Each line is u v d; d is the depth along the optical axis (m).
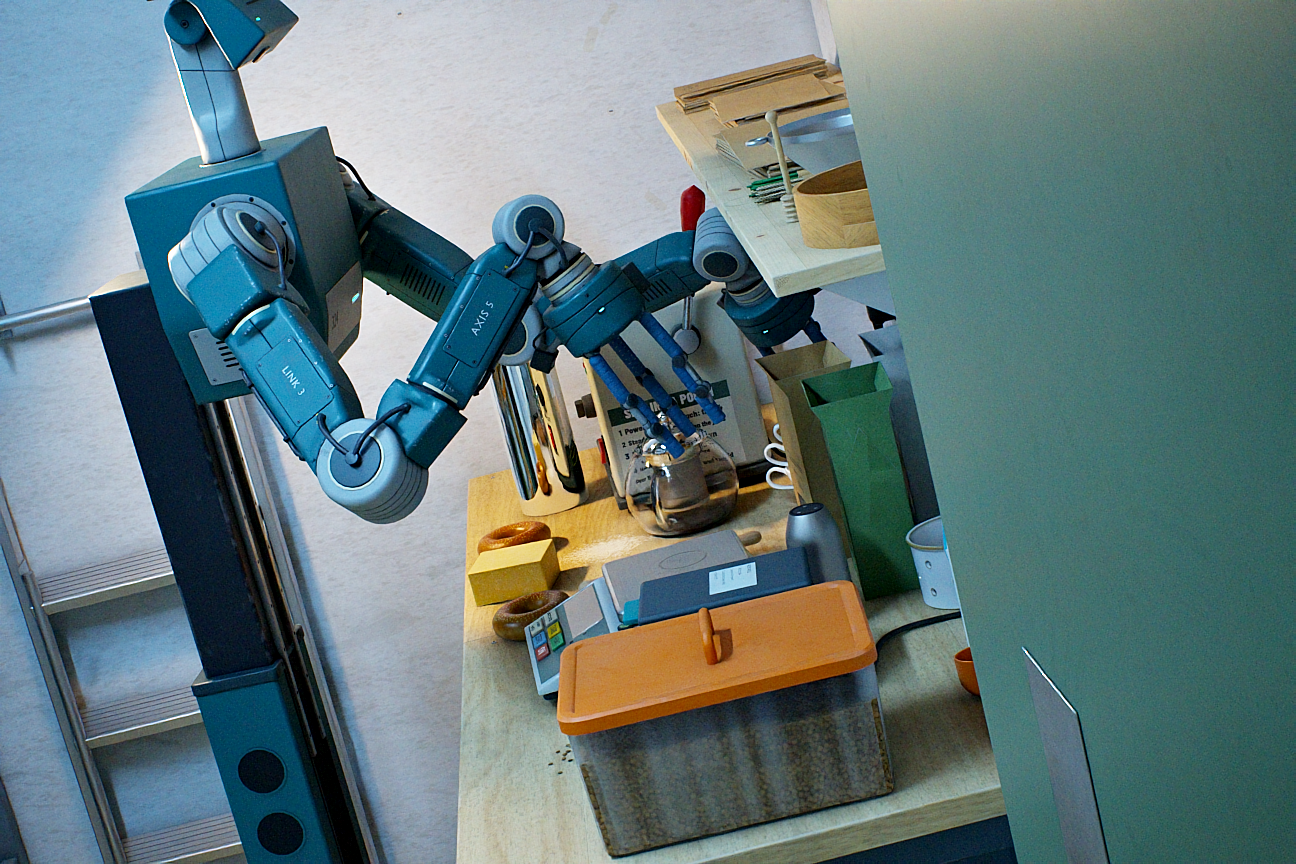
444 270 3.033
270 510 3.667
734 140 2.766
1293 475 0.551
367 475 2.480
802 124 2.415
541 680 2.631
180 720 3.720
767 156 2.579
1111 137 0.632
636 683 2.215
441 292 3.044
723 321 3.238
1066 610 0.861
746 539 2.976
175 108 3.577
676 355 2.565
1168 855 0.797
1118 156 0.630
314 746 3.043
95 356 3.658
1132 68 0.595
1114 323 0.681
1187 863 0.771
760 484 3.283
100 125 3.576
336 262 2.890
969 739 2.272
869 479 2.685
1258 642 0.618
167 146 3.589
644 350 3.236
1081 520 0.795
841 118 2.415
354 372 3.688
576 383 3.714
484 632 2.951
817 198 2.129
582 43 3.590
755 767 2.181
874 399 2.662
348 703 3.815
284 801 3.008
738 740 2.173
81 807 3.830
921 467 2.853
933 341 0.993
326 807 3.046
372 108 3.594
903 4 0.867
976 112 0.791
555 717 2.603
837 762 2.181
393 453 2.481
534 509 3.401
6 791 3.816
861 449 2.676
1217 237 0.562
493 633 2.939
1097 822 0.902
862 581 2.715
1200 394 0.612
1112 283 0.672
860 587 2.770
